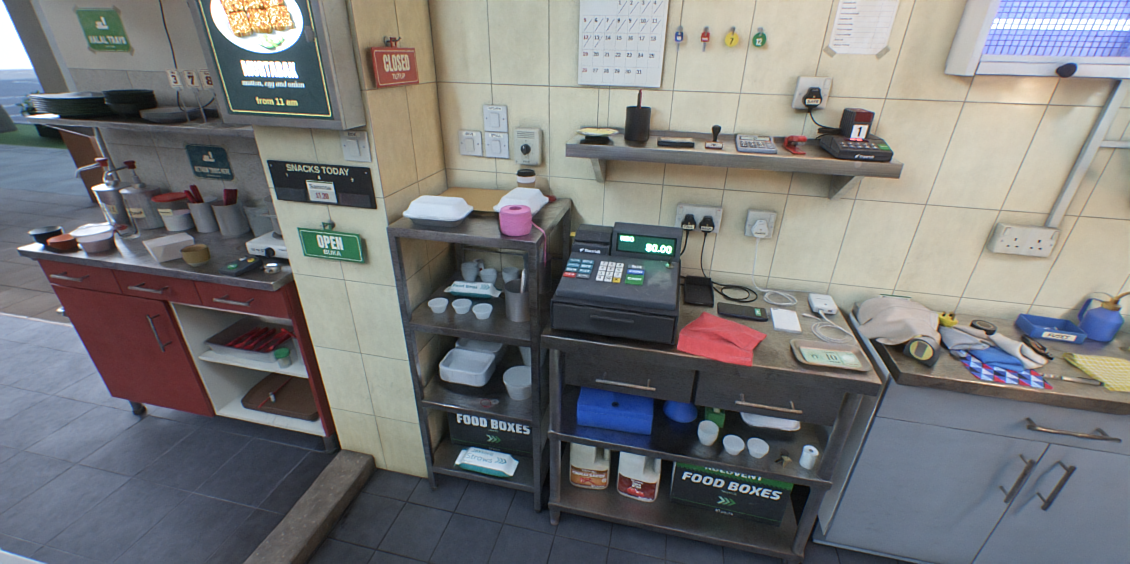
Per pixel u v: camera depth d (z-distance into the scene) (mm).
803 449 1489
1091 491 1306
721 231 1609
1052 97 1254
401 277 1436
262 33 1144
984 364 1278
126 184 2007
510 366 1846
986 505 1401
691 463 1458
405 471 1933
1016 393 1200
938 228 1455
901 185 1426
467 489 1877
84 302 1886
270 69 1181
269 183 1450
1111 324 1369
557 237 1756
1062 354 1332
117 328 1913
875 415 1359
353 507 1794
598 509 1672
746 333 1343
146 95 1732
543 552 1649
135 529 1696
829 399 1244
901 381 1255
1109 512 1323
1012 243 1396
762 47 1349
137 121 1706
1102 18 1155
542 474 1781
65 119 1721
